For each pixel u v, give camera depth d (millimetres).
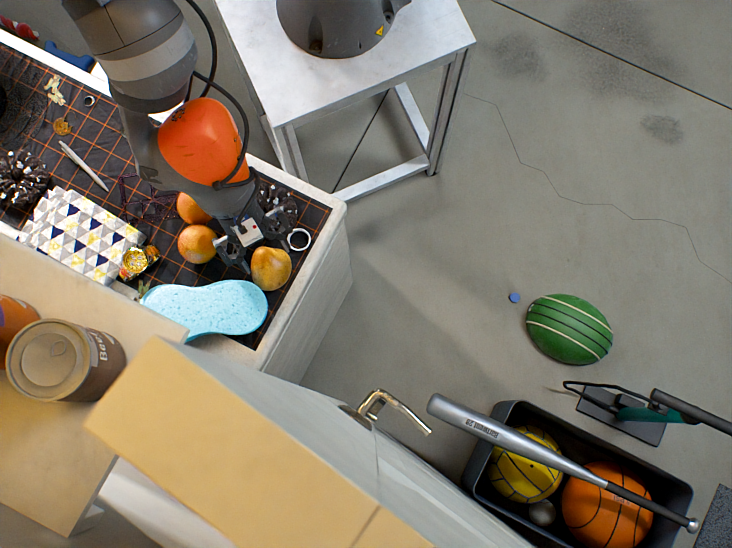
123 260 1458
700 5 2535
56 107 1574
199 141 1182
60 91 1580
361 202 2420
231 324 1422
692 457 2286
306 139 2456
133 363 305
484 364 2332
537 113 2472
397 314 2358
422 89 2486
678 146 2453
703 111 2473
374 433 1272
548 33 2519
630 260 2389
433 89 2486
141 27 1051
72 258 1503
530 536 2246
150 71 1086
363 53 1571
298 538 294
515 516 2102
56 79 1583
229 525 295
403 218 2411
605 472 2087
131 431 301
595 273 2382
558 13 2531
